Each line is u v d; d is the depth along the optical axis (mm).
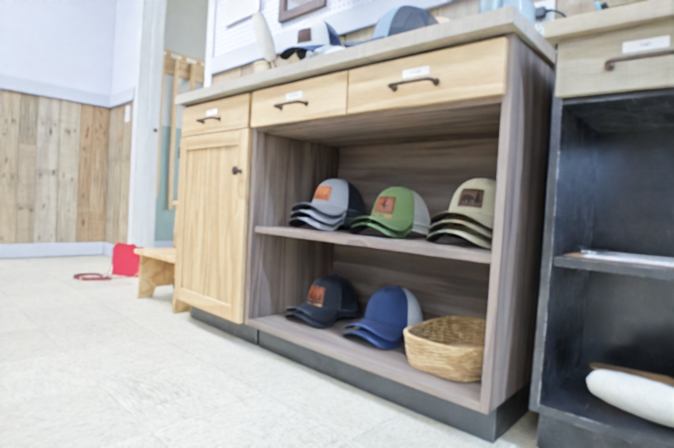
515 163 889
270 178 1461
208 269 1573
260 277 1458
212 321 1685
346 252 1671
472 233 1053
